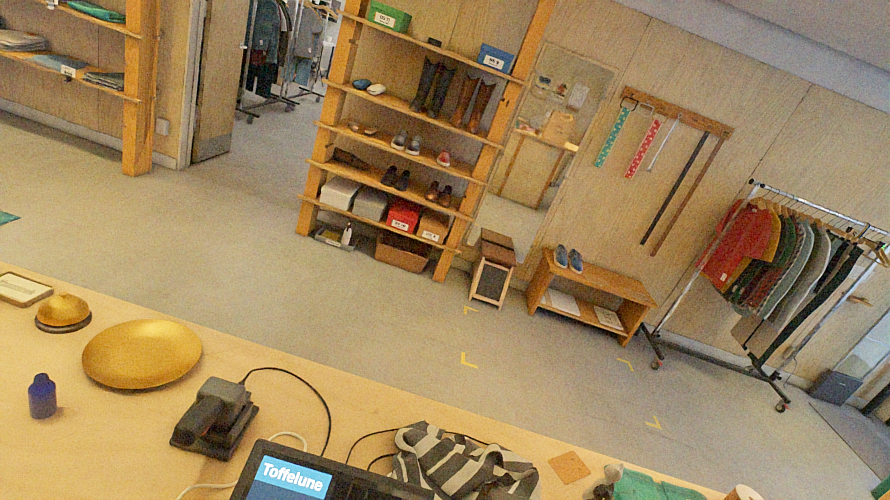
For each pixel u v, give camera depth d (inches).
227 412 28.08
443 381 97.24
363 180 122.02
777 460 114.24
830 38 106.98
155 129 135.95
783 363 140.35
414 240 142.80
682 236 138.16
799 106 120.18
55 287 36.05
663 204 131.82
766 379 142.69
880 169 125.52
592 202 135.66
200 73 143.96
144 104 121.77
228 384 28.86
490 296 132.38
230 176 150.21
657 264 142.76
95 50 127.37
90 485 24.74
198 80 144.33
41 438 25.97
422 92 117.98
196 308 91.06
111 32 124.99
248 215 131.42
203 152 151.52
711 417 121.35
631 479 38.55
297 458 24.46
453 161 129.16
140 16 109.68
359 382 38.31
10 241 89.70
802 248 115.84
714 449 109.19
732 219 121.63
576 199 135.63
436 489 31.71
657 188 132.40
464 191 129.07
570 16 115.12
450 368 101.88
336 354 93.25
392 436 34.56
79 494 24.19
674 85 120.23
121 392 30.13
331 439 32.49
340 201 125.65
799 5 93.79
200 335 36.84
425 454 32.56
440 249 146.11
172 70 128.17
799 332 149.47
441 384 96.19
